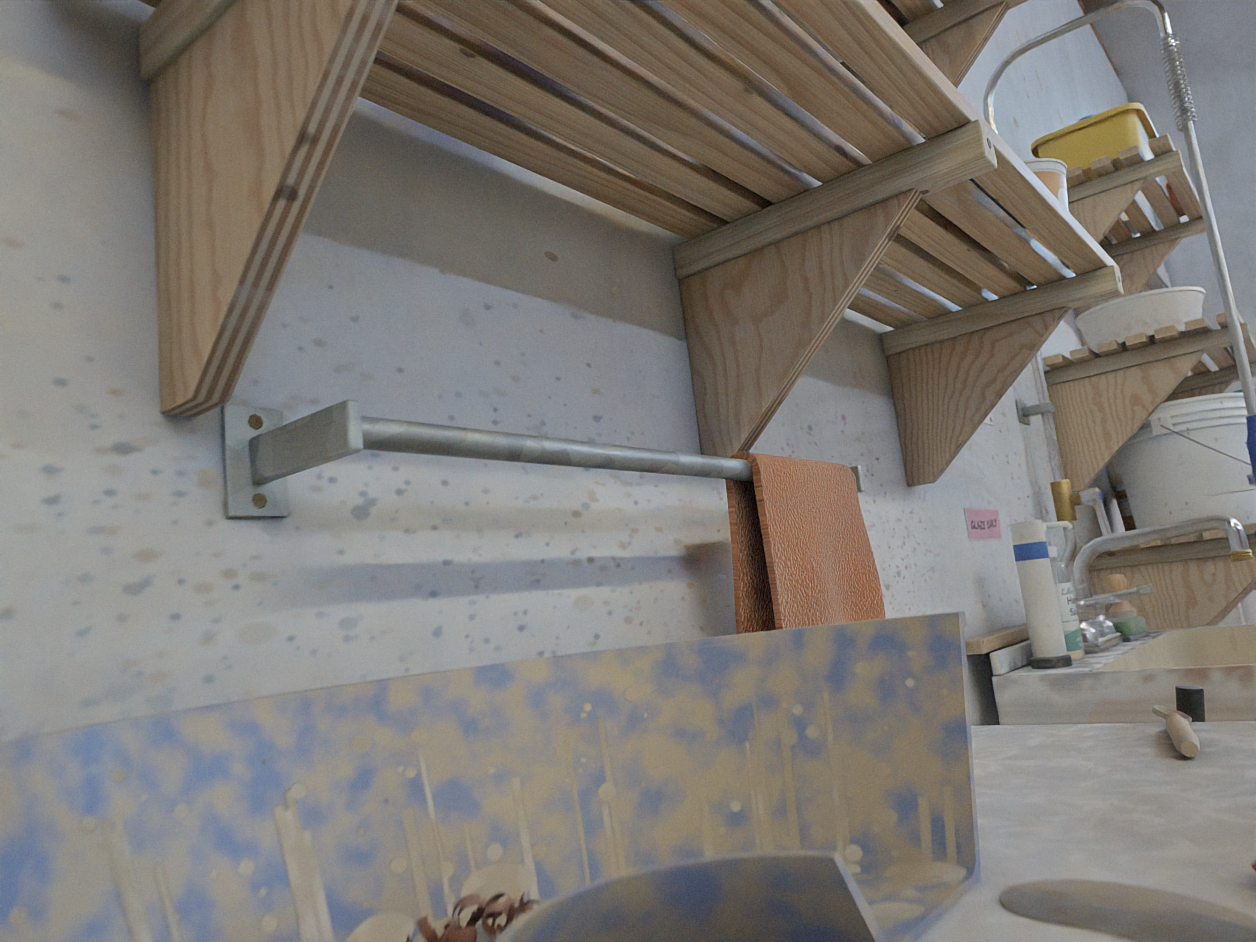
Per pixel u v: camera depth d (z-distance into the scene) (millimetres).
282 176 368
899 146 667
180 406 416
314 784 383
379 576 501
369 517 503
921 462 1115
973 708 1157
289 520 465
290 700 393
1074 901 349
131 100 442
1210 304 3712
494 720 442
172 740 345
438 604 529
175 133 429
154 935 305
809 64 551
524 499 600
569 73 532
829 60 567
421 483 536
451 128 575
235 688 427
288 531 464
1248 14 3683
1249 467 1647
